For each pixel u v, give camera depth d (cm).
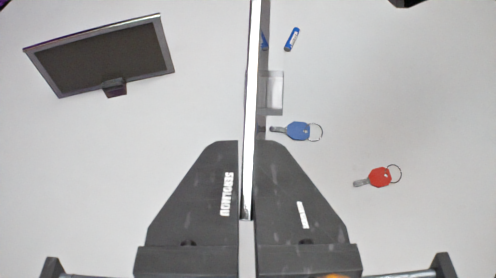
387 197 49.9
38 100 55.5
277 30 60.0
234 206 16.2
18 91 56.2
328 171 51.3
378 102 55.3
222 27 60.2
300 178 17.7
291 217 15.8
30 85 56.6
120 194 50.1
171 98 55.4
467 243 47.3
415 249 47.2
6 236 47.4
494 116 54.6
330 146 52.7
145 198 49.9
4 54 59.3
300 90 55.9
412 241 47.6
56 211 49.0
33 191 50.0
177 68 57.3
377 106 55.0
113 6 62.4
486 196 49.8
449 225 48.3
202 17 61.1
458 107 55.1
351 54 58.4
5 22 62.2
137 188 50.4
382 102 55.3
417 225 48.4
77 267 46.2
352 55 58.3
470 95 56.0
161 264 13.0
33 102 55.4
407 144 52.8
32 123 54.0
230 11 61.5
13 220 48.3
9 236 47.4
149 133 53.4
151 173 51.2
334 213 16.0
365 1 62.8
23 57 58.8
